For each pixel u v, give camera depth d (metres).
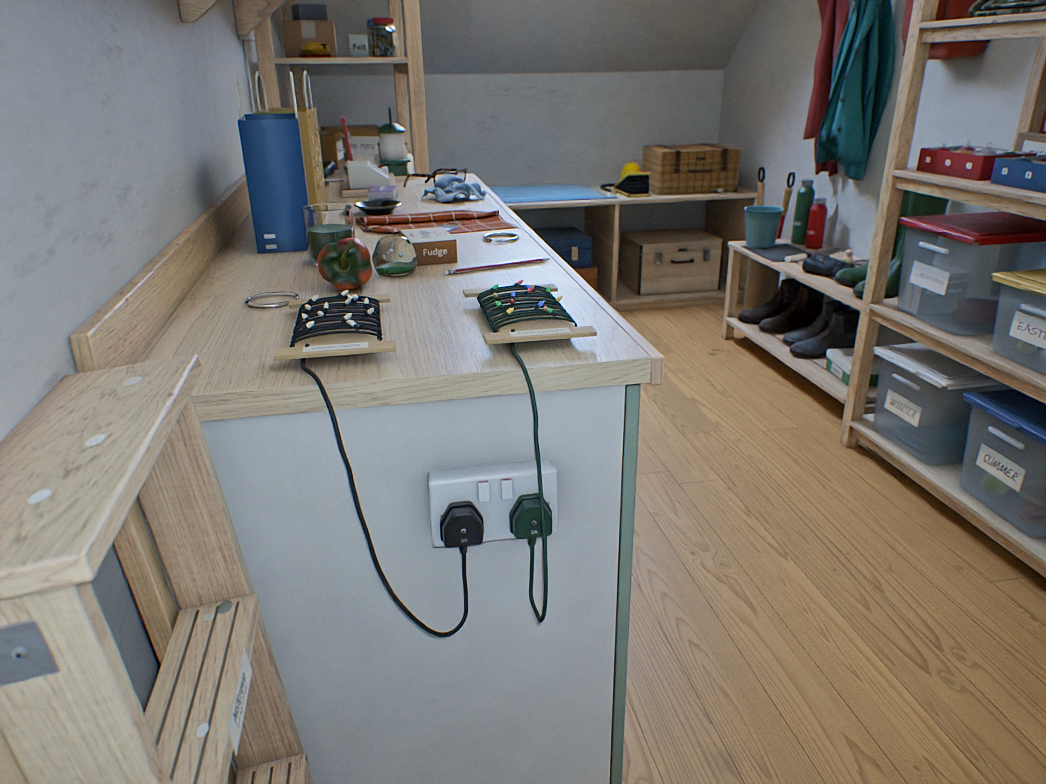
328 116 3.986
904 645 1.737
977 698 1.595
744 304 3.805
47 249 0.717
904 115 2.204
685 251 4.089
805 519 2.210
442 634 0.870
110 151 0.916
